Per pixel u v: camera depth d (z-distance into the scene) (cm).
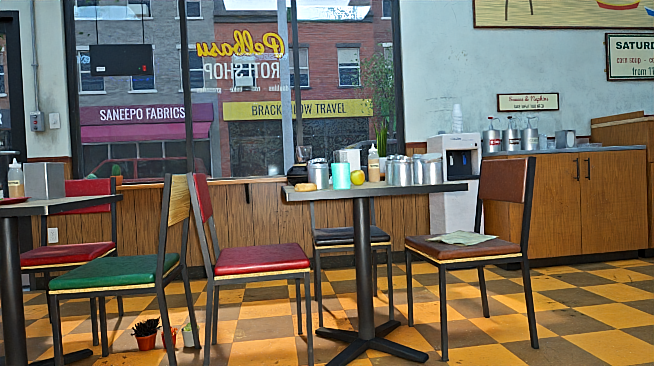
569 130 343.7
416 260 342.4
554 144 343.4
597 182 299.0
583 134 360.7
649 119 304.6
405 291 261.8
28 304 269.6
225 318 228.0
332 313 228.2
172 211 156.8
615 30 363.0
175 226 316.5
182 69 318.8
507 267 299.4
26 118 300.9
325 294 263.6
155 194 314.1
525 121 353.1
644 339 175.6
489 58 347.7
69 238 306.5
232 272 156.8
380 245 210.9
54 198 182.6
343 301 248.0
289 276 161.4
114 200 189.5
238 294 272.3
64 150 304.8
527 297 172.0
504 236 298.4
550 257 303.8
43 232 227.3
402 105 342.5
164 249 150.3
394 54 343.7
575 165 296.4
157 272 149.7
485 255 168.1
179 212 168.5
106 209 234.4
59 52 303.0
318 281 208.5
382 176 337.3
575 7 356.0
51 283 145.5
